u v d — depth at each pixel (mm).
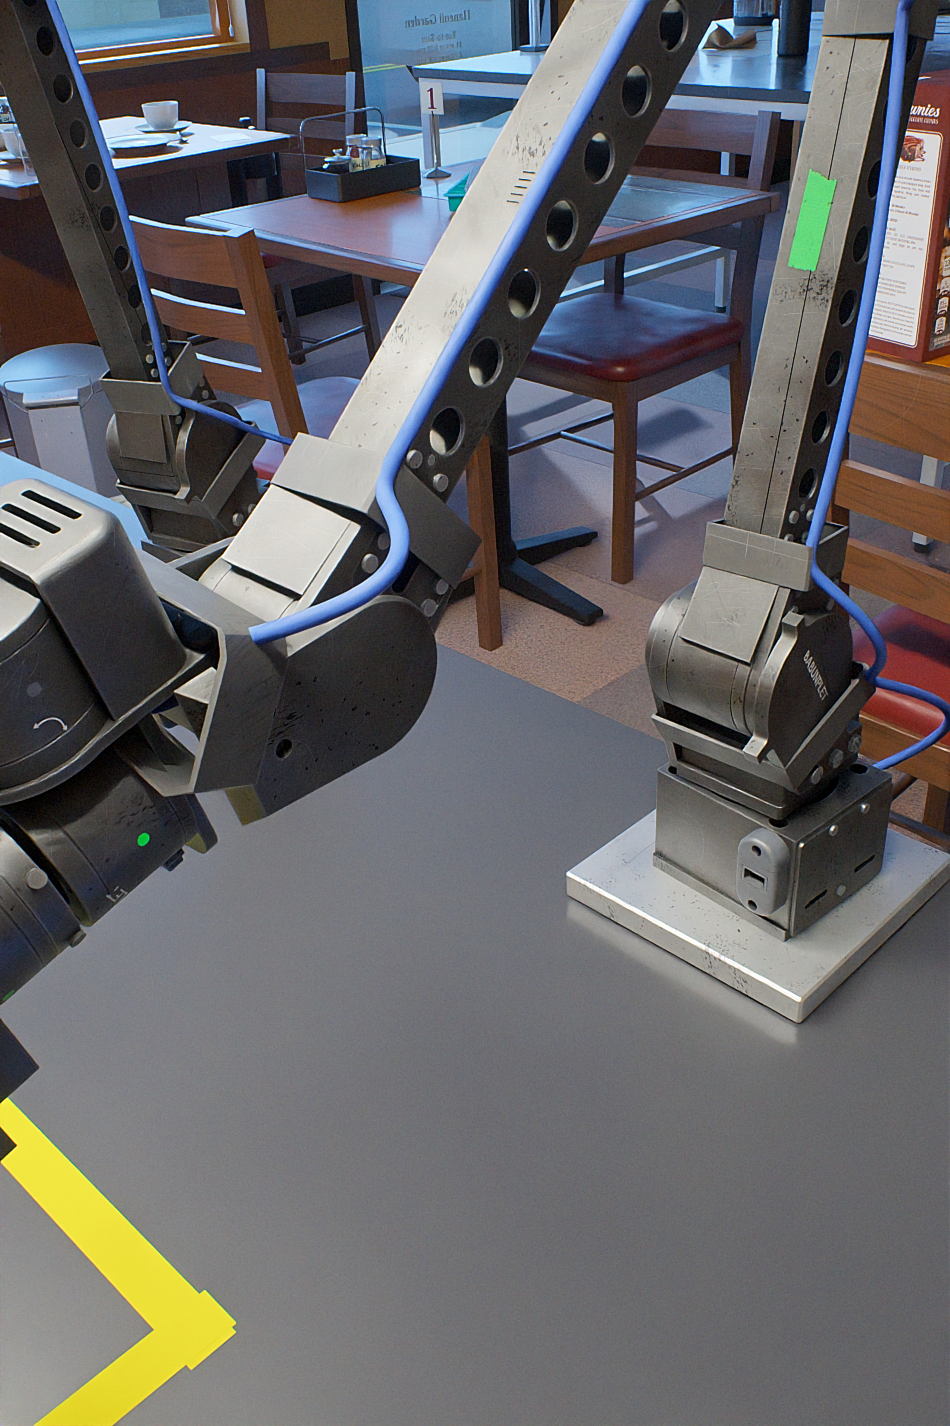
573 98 445
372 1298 561
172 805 398
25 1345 551
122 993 729
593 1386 523
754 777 696
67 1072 680
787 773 657
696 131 2720
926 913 752
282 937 762
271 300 1912
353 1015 705
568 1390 523
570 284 4838
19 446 2934
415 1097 655
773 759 652
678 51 462
